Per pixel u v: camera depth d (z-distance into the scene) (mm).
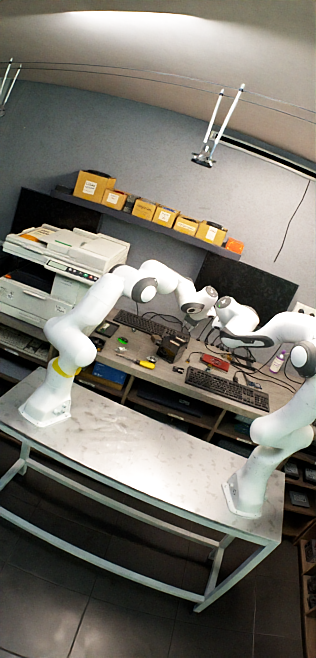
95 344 1924
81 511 2084
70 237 1969
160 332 2279
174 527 1959
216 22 484
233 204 2079
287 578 2005
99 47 850
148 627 1502
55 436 1436
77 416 1585
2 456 2227
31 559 1667
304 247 2108
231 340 1498
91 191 1982
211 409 2156
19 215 2176
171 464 1516
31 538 1788
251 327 1528
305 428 1344
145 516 1971
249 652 1465
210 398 1882
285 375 2327
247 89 903
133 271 1480
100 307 1401
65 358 1389
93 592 1613
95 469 1358
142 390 2060
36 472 2224
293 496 2269
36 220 2175
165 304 2369
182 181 2070
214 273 2150
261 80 762
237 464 1640
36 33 784
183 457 1576
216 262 2124
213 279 2164
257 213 2078
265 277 2114
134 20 571
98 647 1322
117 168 2089
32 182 2183
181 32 585
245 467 1431
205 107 1459
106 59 996
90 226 2146
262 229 2108
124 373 2000
